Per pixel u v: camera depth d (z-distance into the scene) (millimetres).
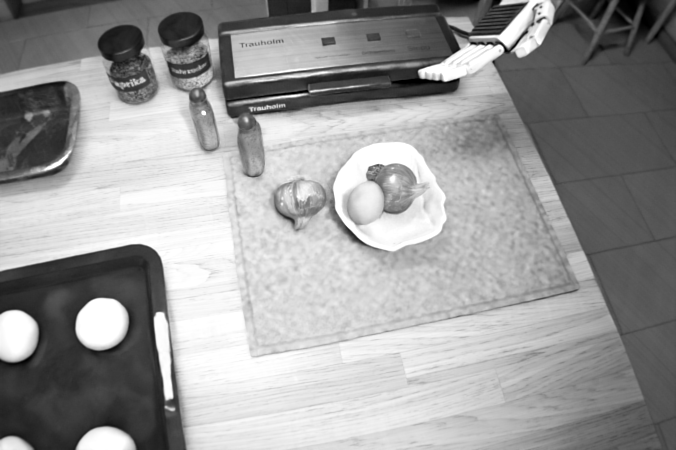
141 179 676
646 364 1506
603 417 549
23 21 2161
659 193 1848
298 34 726
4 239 618
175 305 591
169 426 502
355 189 590
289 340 574
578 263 649
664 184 1872
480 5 2118
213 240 636
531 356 583
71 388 532
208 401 538
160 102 747
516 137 750
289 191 604
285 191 606
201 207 659
